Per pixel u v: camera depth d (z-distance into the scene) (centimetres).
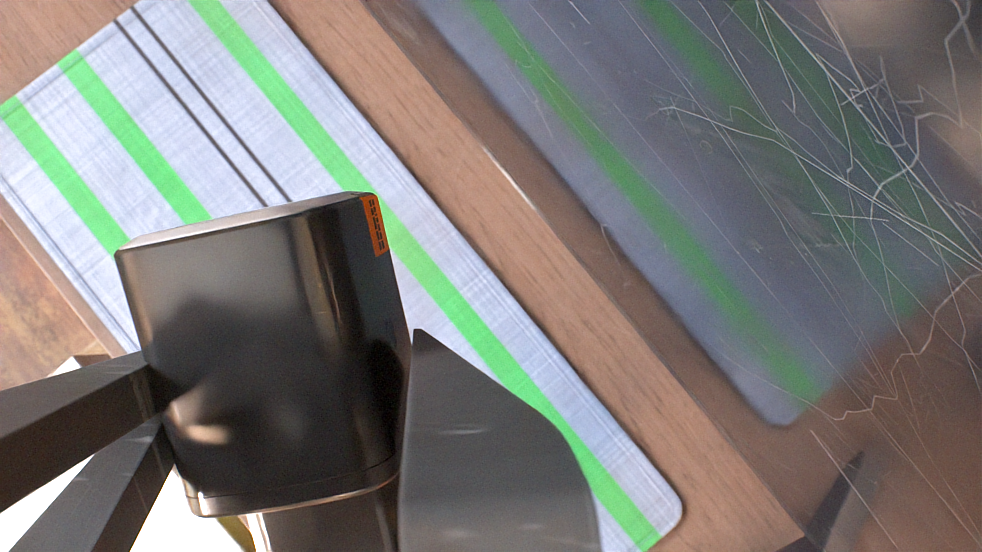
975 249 11.4
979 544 19.6
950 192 11.0
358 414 12.1
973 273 11.9
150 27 44.9
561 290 45.0
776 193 15.7
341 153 44.8
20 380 99.2
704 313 26.4
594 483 43.9
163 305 11.8
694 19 13.7
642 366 44.9
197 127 44.6
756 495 44.6
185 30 45.0
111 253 43.7
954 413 15.7
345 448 12.1
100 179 44.1
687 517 44.3
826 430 23.9
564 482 7.4
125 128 44.4
